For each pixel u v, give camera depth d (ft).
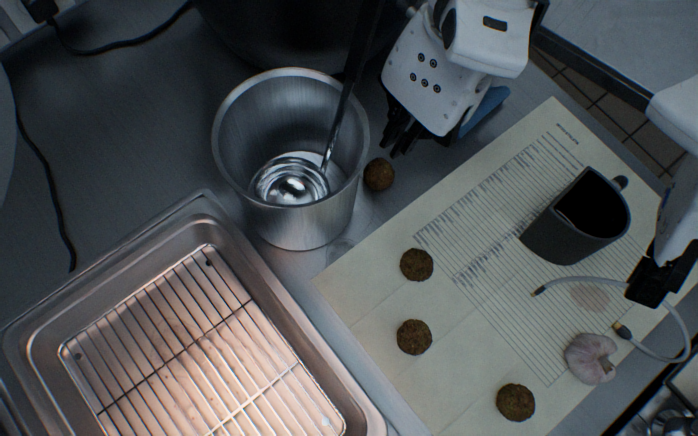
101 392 1.934
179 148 2.335
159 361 1.975
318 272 2.144
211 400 1.926
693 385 1.996
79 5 2.597
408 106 1.860
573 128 2.390
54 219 2.211
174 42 2.533
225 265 2.107
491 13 1.428
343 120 1.965
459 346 2.046
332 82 1.836
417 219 2.228
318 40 2.043
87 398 1.923
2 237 2.181
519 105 2.432
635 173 2.318
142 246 1.911
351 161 2.126
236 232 1.935
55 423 1.697
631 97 2.903
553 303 2.109
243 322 2.028
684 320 2.092
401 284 2.128
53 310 1.841
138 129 2.365
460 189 2.279
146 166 2.302
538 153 2.344
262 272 1.883
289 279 2.133
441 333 2.062
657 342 2.061
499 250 2.184
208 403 1.925
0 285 2.110
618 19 2.948
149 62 2.491
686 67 2.842
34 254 2.157
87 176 2.282
